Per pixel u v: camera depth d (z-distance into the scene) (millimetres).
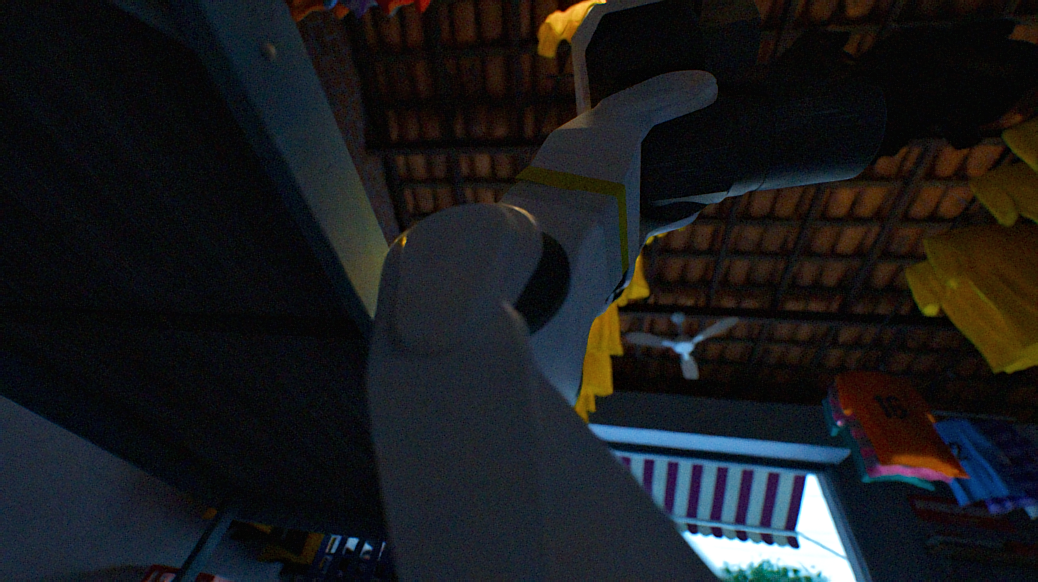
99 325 532
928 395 4048
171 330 522
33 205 391
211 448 846
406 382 187
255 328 480
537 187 385
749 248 3507
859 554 3491
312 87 267
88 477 1539
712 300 3787
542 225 336
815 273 3548
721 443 4048
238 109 226
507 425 172
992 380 3890
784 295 3735
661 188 463
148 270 438
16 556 1350
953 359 3778
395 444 177
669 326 4261
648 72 556
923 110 1361
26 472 1364
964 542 3370
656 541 150
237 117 230
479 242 240
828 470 4002
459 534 159
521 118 3087
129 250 418
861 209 3170
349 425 653
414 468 171
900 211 3050
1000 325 1703
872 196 3092
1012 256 1732
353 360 507
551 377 280
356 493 922
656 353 4400
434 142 3295
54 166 351
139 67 275
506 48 2873
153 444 845
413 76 3119
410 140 3414
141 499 1731
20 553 1360
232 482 1016
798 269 3633
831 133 415
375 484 853
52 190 372
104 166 342
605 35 594
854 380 2697
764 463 4114
